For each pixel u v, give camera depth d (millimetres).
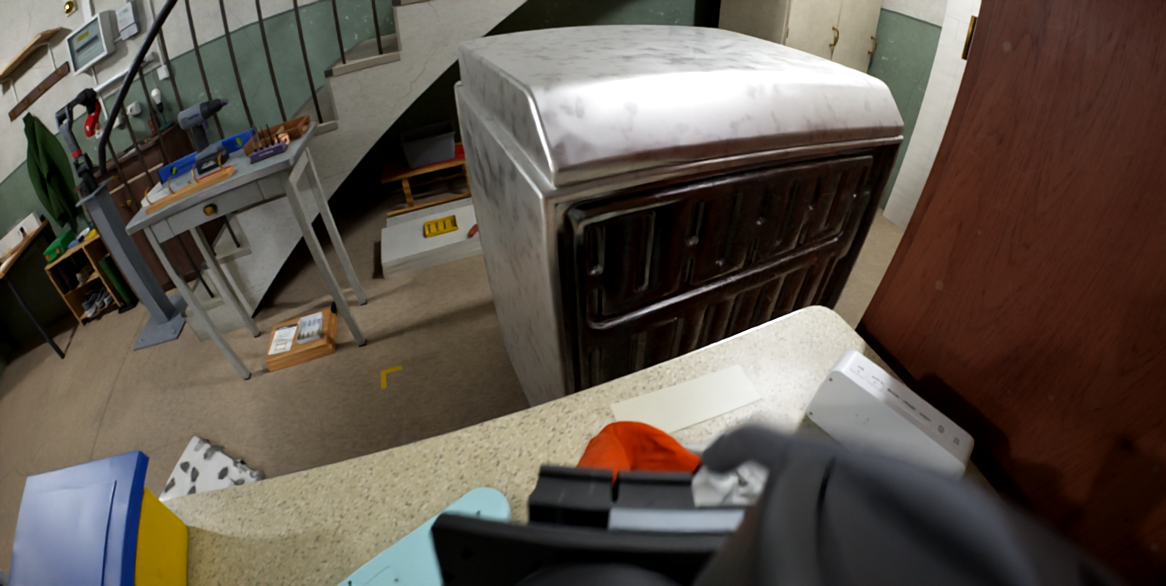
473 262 1743
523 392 1266
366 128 1209
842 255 847
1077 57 163
